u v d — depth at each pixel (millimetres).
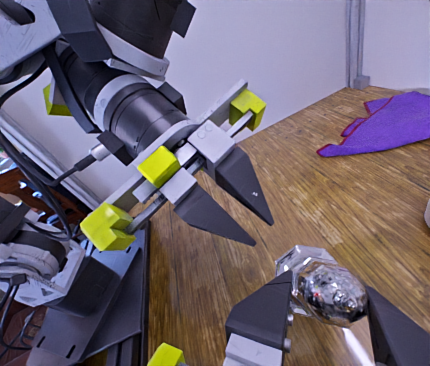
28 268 265
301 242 335
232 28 484
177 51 483
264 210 155
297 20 507
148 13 131
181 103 170
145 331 320
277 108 624
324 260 150
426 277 244
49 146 529
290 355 241
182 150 149
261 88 579
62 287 294
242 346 89
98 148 152
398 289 246
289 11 493
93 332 302
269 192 444
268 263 331
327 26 532
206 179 575
